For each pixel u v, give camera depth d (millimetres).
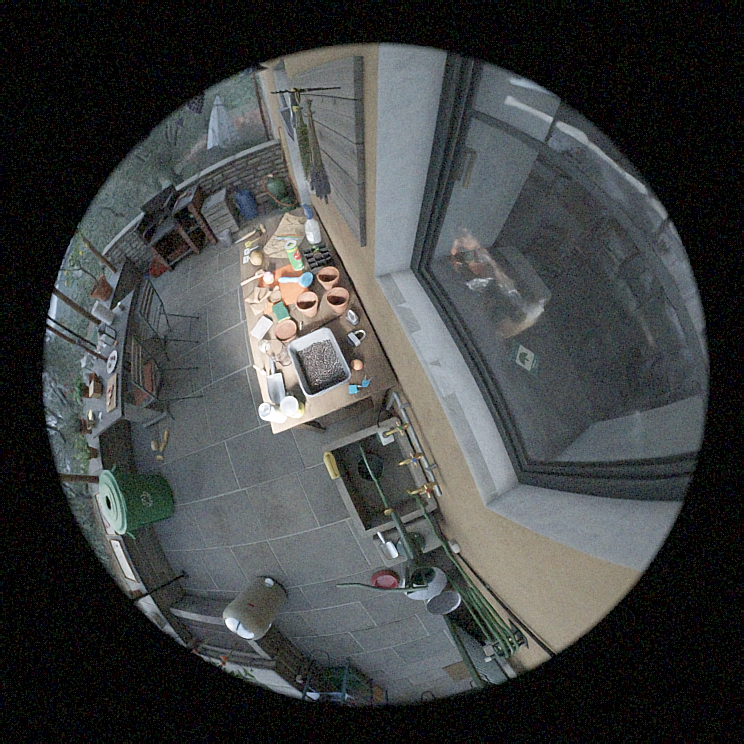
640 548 88
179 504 1500
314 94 315
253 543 1466
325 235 1275
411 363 740
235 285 2182
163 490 1418
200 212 1847
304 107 443
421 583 738
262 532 1504
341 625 1230
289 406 874
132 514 893
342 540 1520
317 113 388
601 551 149
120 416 1004
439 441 763
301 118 340
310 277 1131
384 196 453
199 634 717
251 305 1098
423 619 1259
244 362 1925
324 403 982
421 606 1313
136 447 1616
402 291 742
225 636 792
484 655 730
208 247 2412
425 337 696
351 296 1136
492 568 594
